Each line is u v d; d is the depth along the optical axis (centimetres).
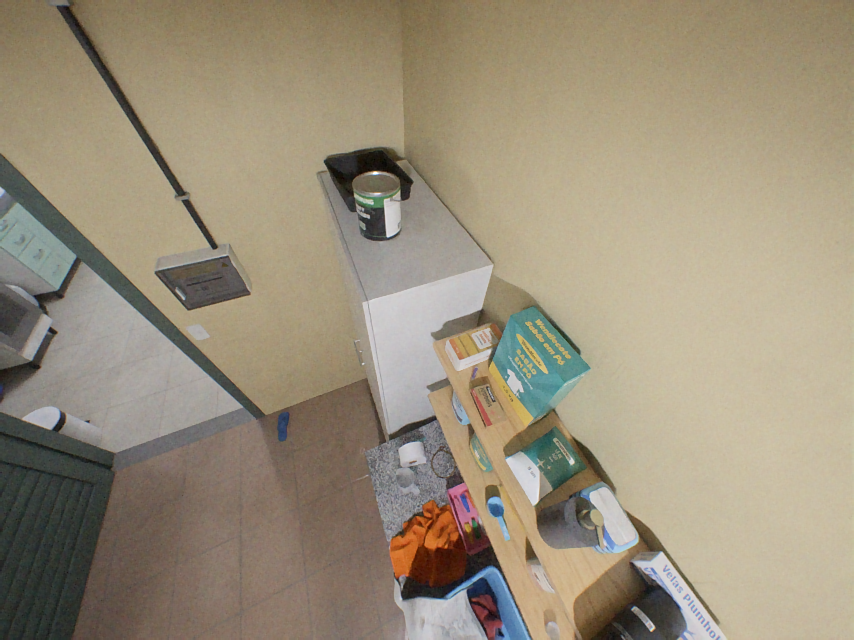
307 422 241.4
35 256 293.6
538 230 67.2
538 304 74.3
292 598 174.2
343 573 182.1
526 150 64.0
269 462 221.3
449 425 114.2
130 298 131.1
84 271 348.6
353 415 246.3
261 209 128.0
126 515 197.8
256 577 179.7
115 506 200.8
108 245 114.2
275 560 185.1
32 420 197.0
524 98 60.6
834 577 35.6
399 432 160.3
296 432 236.0
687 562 54.1
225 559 184.7
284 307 171.7
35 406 243.4
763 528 41.2
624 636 48.7
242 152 110.8
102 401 247.8
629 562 59.5
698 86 35.1
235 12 86.2
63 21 75.6
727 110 33.4
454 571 116.5
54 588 159.8
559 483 65.6
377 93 115.2
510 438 74.7
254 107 103.0
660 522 57.3
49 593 157.6
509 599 97.2
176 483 210.7
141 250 120.1
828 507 34.4
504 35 61.1
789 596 40.5
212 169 110.7
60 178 95.7
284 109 106.8
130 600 171.8
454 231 97.3
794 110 29.0
